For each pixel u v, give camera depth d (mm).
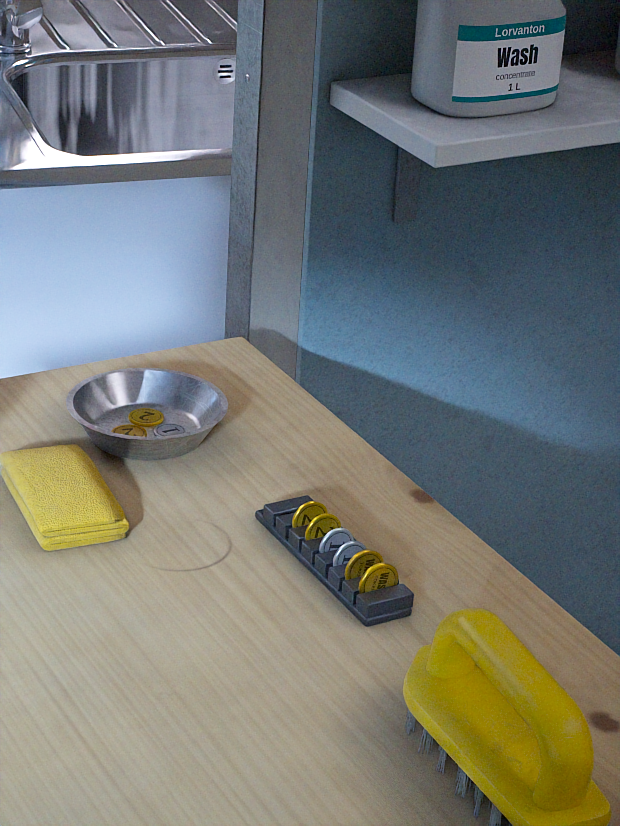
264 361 1484
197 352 1491
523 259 1671
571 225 1681
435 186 1595
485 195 1623
